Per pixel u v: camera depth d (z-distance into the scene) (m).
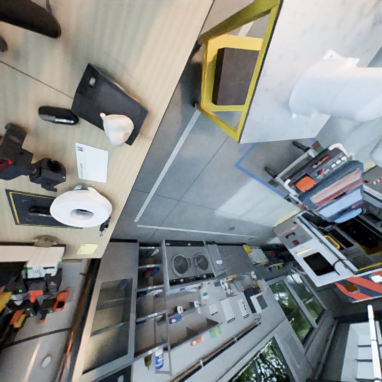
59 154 0.342
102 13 0.212
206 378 2.038
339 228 5.447
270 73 0.387
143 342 1.920
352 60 0.359
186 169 1.539
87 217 0.478
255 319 3.267
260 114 0.472
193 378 1.957
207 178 1.743
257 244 5.294
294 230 3.823
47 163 0.342
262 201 2.656
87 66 0.226
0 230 0.466
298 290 22.210
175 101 1.022
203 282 2.501
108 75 0.264
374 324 3.787
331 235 5.664
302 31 0.338
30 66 0.231
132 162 0.413
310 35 0.348
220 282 3.444
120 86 0.280
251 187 2.180
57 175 0.336
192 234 2.911
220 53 0.699
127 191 0.492
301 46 0.360
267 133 0.541
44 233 0.535
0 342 1.350
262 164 1.834
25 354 1.123
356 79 0.316
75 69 0.247
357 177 1.054
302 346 3.564
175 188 1.719
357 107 0.317
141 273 2.403
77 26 0.215
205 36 0.683
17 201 0.403
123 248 2.124
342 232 5.412
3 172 0.252
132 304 1.692
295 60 0.380
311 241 3.477
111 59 0.250
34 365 1.114
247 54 0.696
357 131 1.865
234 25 0.459
